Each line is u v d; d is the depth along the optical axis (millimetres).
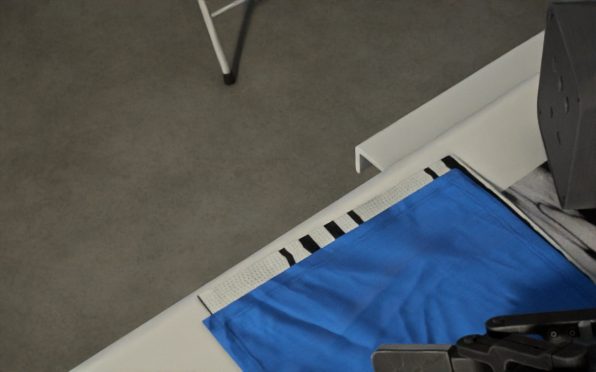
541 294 578
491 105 687
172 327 583
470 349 446
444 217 619
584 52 567
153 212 1780
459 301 578
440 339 562
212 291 597
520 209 622
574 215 616
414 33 2048
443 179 641
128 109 1952
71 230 1764
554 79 610
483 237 607
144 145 1887
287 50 2036
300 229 626
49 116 1952
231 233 1739
